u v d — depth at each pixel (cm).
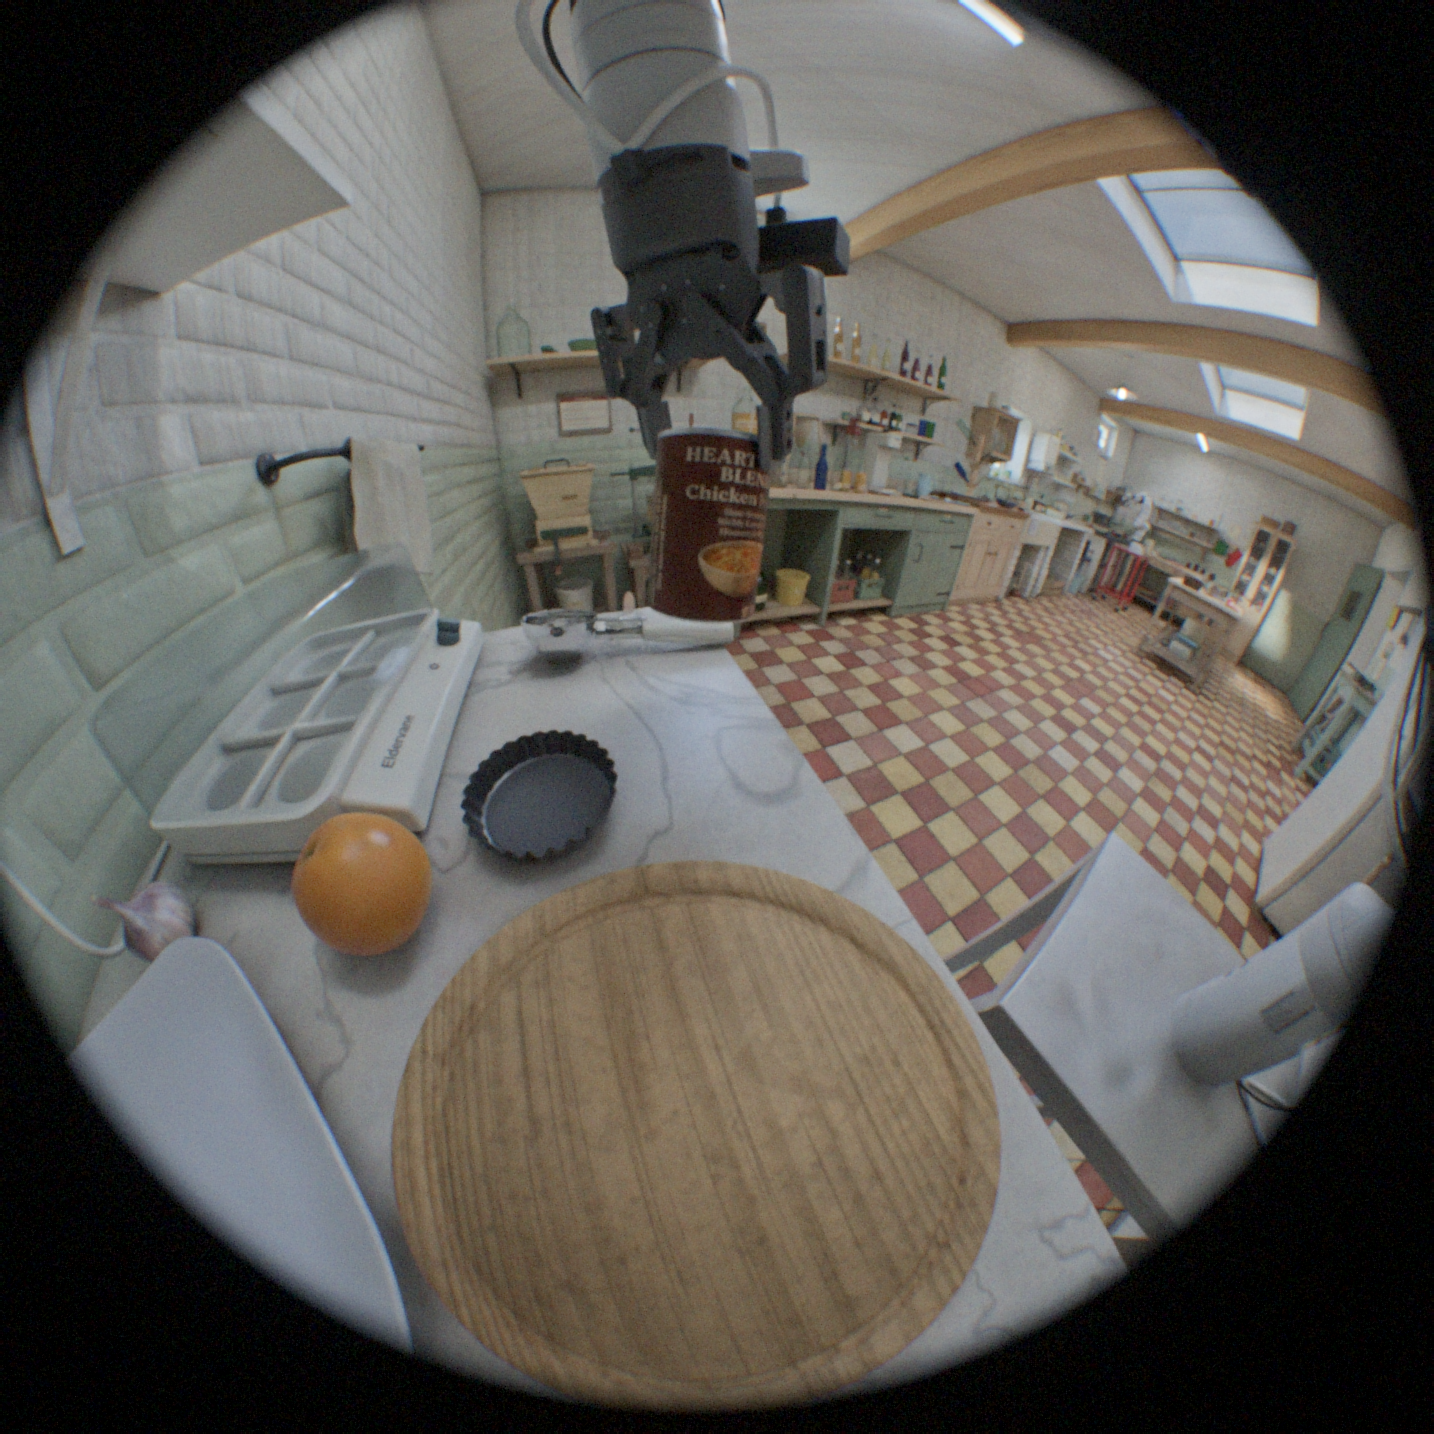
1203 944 13.9
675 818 21.1
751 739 26.8
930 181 71.2
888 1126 6.9
